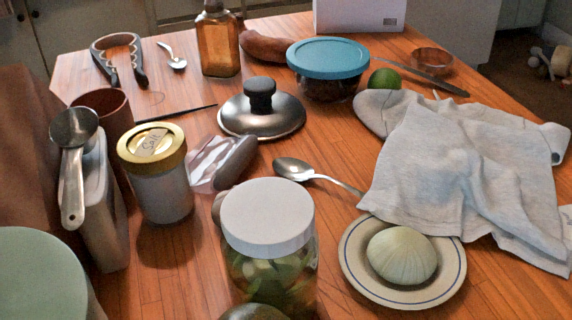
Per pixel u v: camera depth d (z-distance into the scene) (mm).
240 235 300
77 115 416
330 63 644
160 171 423
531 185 501
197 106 682
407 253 398
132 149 435
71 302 208
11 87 346
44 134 382
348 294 407
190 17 1802
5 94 345
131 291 415
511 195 452
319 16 866
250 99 619
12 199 335
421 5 1867
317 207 500
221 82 740
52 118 421
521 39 2746
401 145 501
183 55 833
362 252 435
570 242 426
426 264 399
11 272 222
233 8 1839
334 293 408
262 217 313
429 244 414
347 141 597
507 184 469
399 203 458
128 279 426
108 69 747
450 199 474
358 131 615
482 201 452
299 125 616
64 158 413
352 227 454
